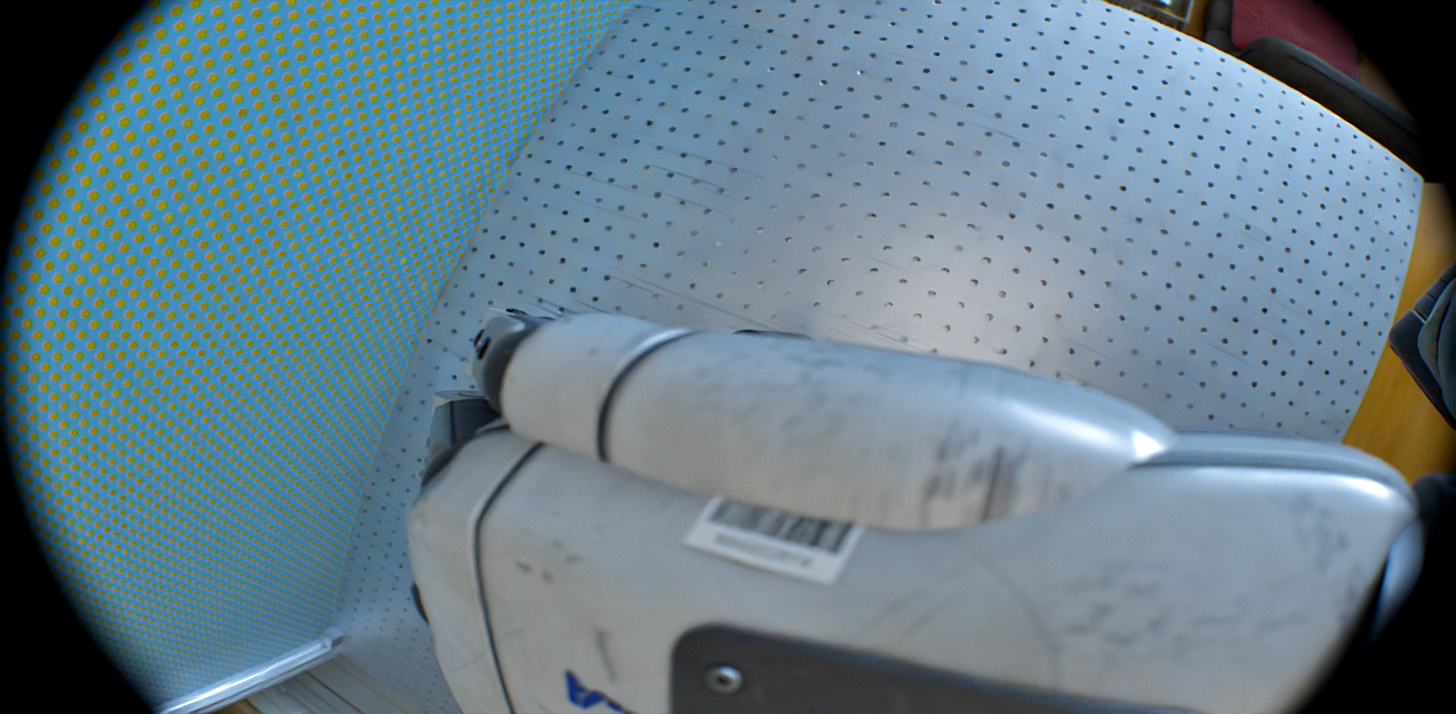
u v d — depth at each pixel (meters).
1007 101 0.473
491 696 0.059
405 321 0.582
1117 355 0.459
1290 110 0.396
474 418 0.088
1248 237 0.422
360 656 0.681
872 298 0.509
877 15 0.497
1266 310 0.421
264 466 0.481
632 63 0.556
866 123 0.505
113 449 0.306
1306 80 0.581
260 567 0.519
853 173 0.509
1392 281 0.374
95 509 0.295
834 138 0.512
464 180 0.541
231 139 0.298
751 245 0.532
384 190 0.459
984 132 0.480
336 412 0.551
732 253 0.536
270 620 0.558
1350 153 0.379
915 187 0.497
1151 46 0.432
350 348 0.528
